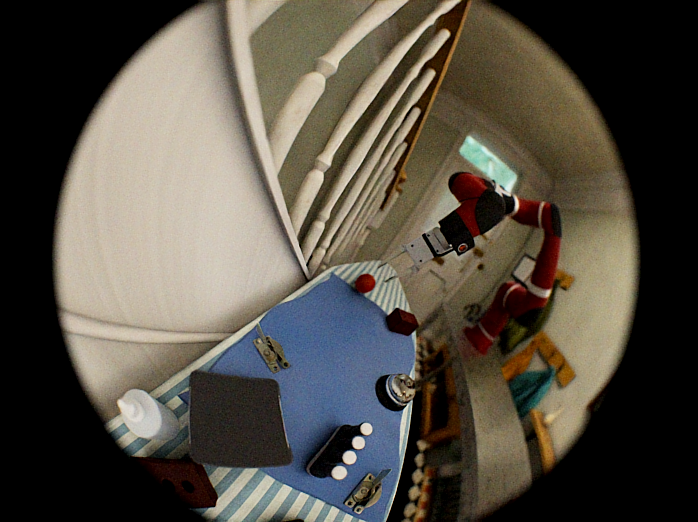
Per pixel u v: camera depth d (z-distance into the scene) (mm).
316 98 136
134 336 70
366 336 391
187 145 69
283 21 282
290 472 96
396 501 248
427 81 300
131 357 69
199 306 166
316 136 1293
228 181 122
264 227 211
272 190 166
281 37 377
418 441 797
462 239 320
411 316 471
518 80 407
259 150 118
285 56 509
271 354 229
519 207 417
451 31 136
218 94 61
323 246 538
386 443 176
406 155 620
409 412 247
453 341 640
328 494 80
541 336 681
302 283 522
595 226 375
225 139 93
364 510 60
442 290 1938
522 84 409
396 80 1424
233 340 219
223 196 127
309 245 422
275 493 61
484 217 299
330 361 286
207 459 51
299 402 194
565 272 676
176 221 94
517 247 1463
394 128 386
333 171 1964
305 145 1270
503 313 616
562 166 688
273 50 429
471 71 697
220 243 155
